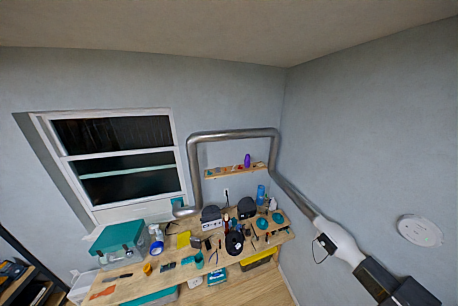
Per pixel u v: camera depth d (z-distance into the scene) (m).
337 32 0.528
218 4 0.394
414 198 0.483
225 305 1.333
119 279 0.890
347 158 0.734
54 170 0.906
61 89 0.728
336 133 0.785
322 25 0.485
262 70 1.092
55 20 0.428
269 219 1.310
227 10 0.422
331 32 0.531
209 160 1.262
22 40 0.543
